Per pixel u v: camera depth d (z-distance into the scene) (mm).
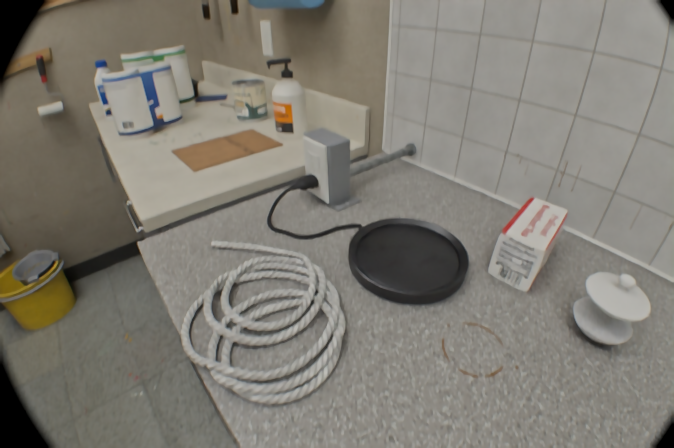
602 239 535
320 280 443
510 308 429
